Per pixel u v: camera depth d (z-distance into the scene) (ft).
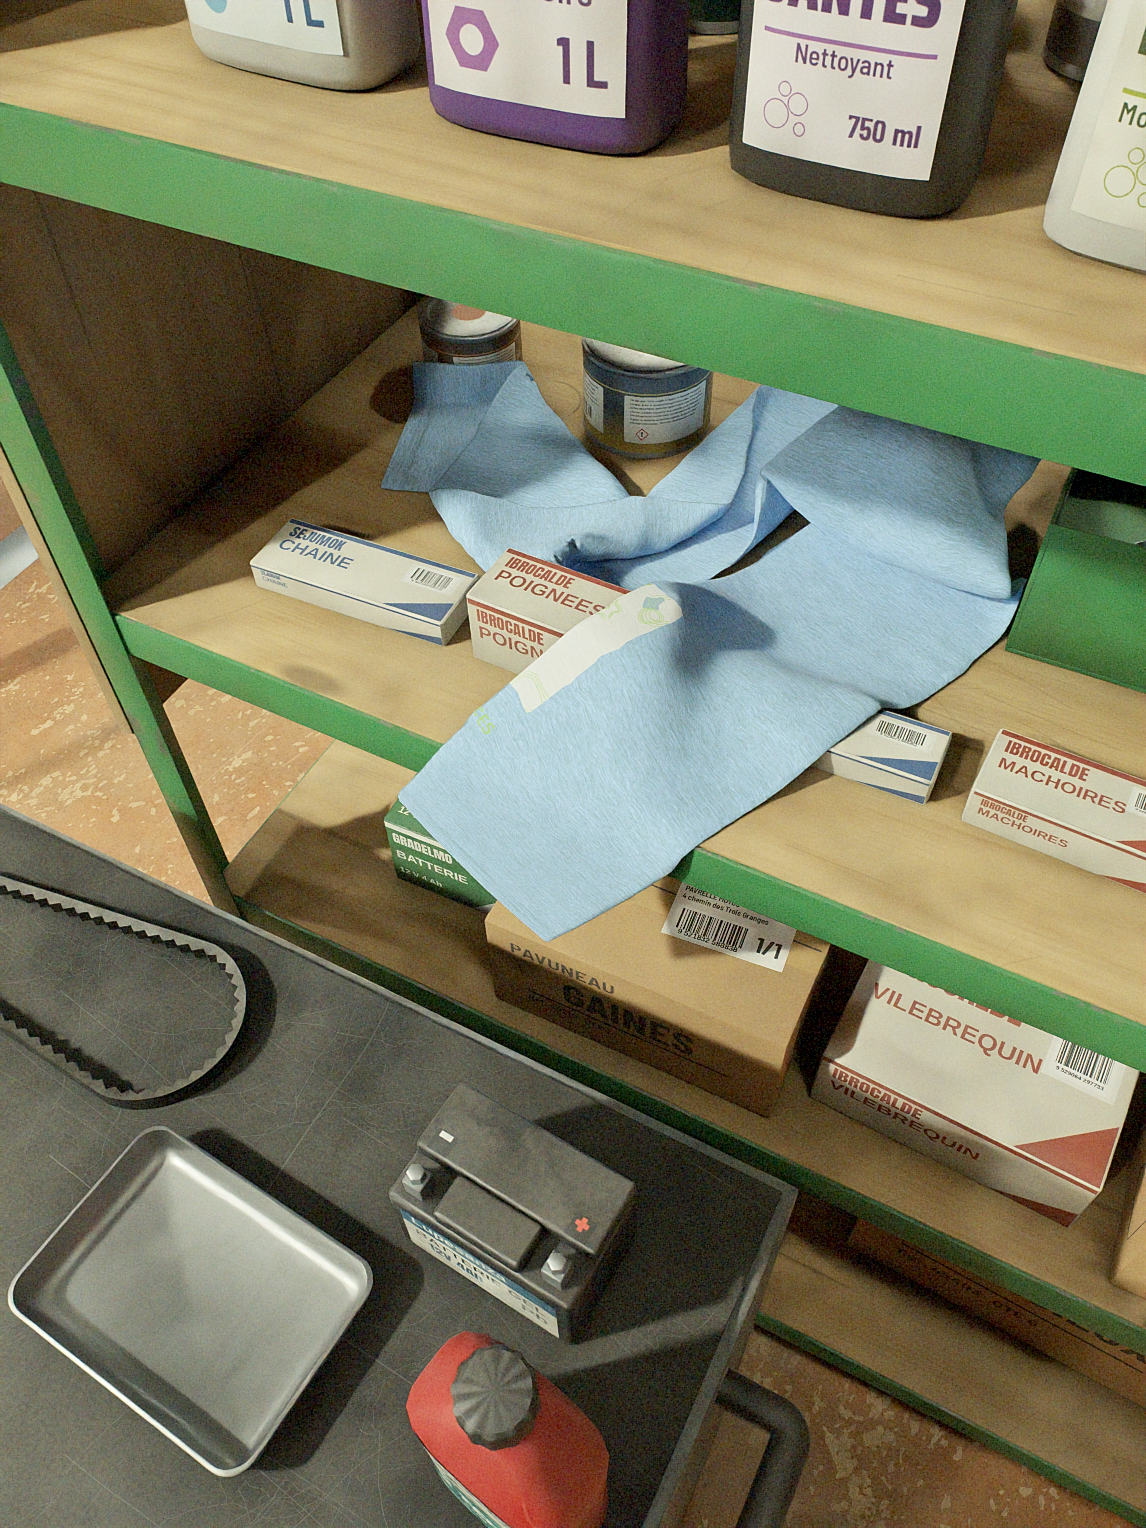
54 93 1.873
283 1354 2.113
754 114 1.543
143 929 2.638
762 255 1.509
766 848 2.382
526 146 1.718
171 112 1.819
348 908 3.760
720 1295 2.167
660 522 2.911
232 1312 2.159
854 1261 4.322
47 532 2.712
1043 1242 3.072
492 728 2.527
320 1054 2.483
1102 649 2.585
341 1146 2.359
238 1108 2.413
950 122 1.450
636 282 1.549
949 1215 3.121
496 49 1.629
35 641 7.051
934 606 2.786
